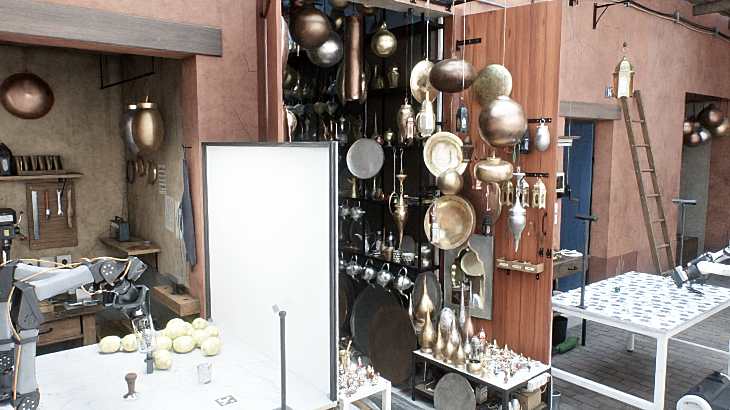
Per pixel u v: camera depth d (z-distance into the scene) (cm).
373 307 483.6
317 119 508.5
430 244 435.2
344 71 420.0
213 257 276.3
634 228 617.6
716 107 747.6
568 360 462.8
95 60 371.9
